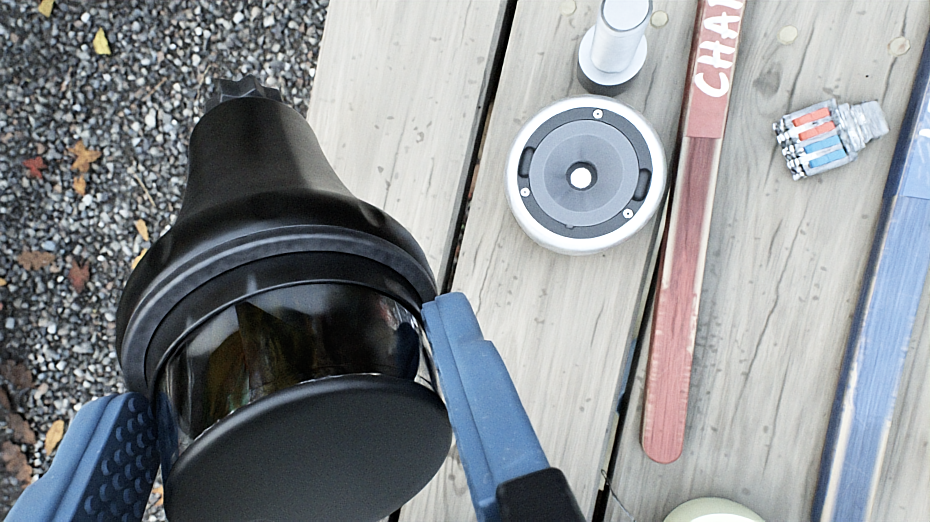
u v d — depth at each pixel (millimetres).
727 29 278
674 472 292
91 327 1274
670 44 294
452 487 310
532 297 304
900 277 266
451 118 312
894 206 267
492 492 88
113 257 1266
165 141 1254
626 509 295
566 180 267
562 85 302
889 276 267
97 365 1270
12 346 1304
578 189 273
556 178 266
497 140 307
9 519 106
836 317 281
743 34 288
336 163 322
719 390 289
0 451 1301
